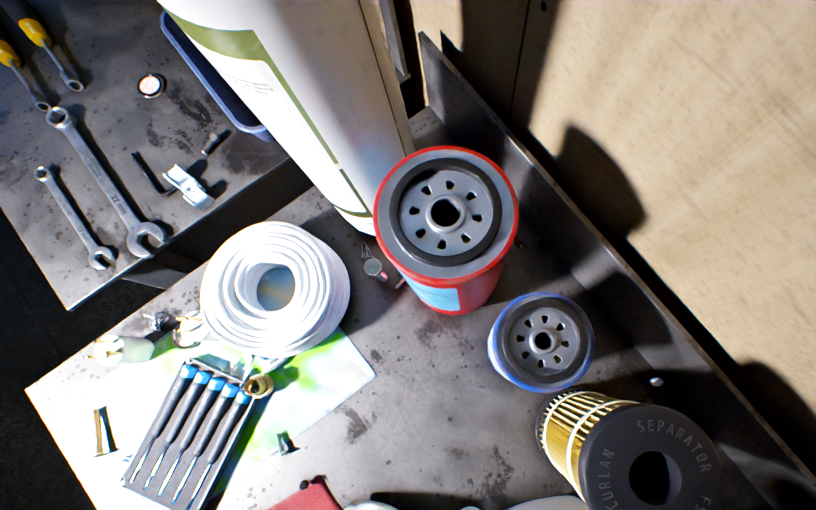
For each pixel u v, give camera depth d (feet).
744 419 1.041
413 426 1.313
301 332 1.168
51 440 4.170
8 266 4.456
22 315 4.371
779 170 0.609
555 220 1.213
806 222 0.627
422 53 1.225
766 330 0.869
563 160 1.108
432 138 1.468
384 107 0.777
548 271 1.391
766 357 0.930
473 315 1.368
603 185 1.026
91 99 1.497
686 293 1.032
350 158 0.834
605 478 0.756
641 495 0.820
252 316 1.199
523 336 0.935
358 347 1.353
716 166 0.699
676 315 1.147
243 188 1.444
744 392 1.112
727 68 0.574
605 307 1.336
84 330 4.344
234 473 1.290
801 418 0.972
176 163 1.457
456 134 1.442
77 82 1.496
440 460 1.296
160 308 1.375
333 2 0.525
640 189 0.913
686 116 0.684
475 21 1.023
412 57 1.532
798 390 0.912
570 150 1.047
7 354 4.307
